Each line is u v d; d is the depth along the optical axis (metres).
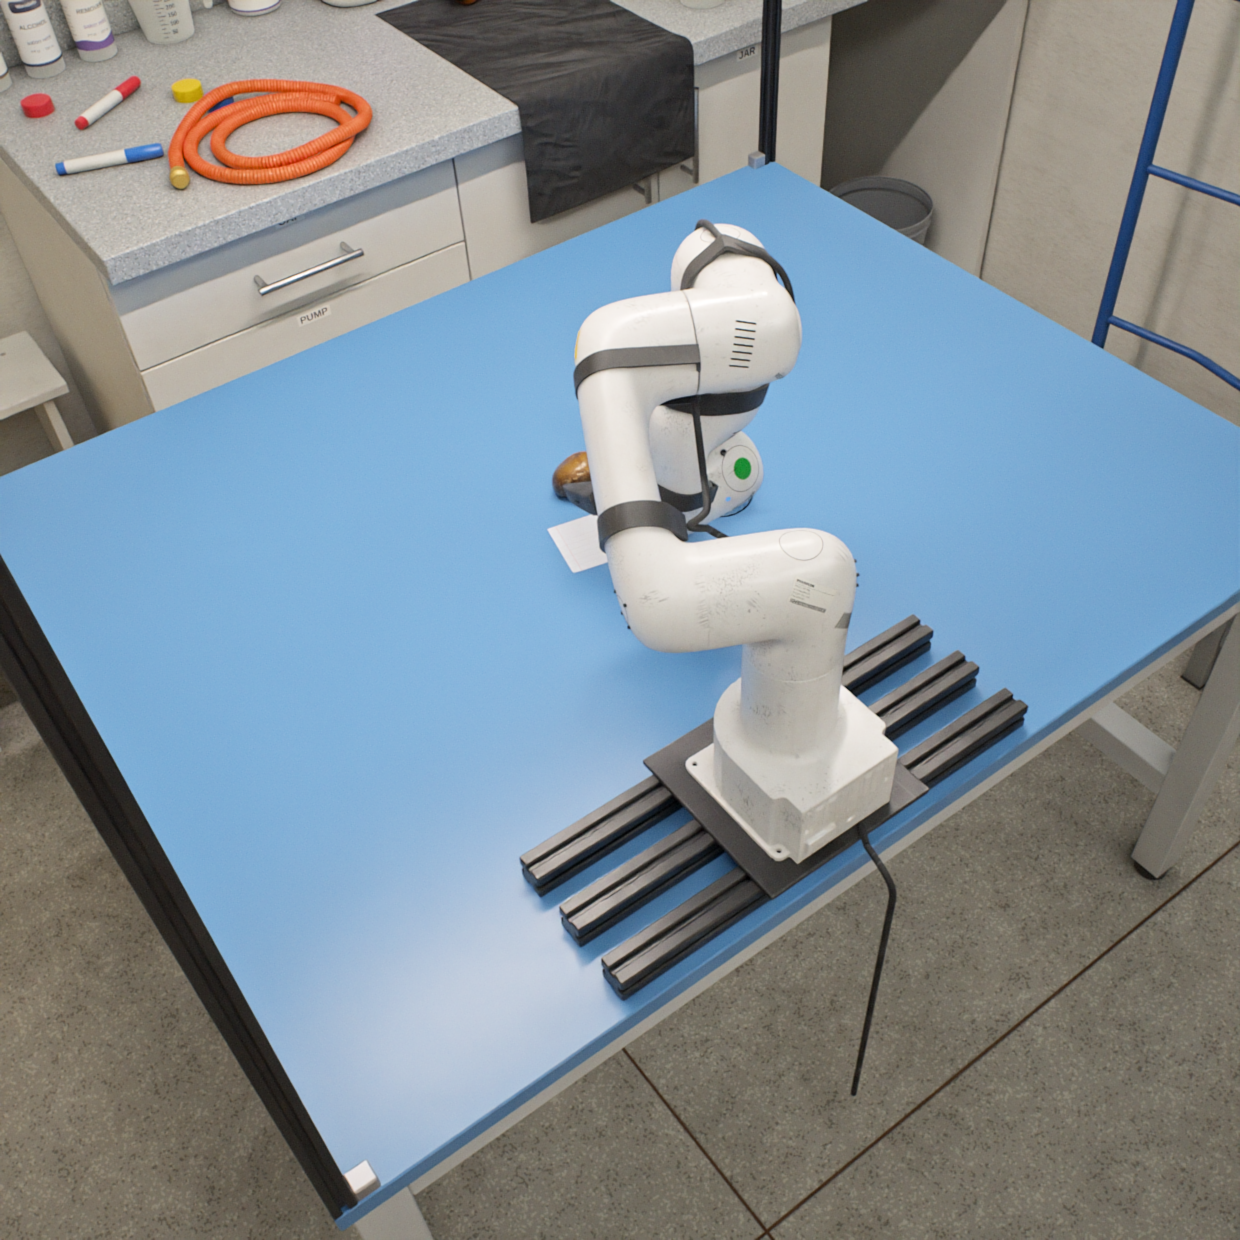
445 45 1.916
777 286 0.998
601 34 1.919
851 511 1.436
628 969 1.041
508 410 1.584
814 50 2.096
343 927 1.112
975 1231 1.622
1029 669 1.272
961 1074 1.758
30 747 2.212
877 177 2.766
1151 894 1.929
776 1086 1.758
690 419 1.116
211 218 1.611
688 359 0.969
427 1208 1.670
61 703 0.526
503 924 1.107
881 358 1.622
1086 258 2.553
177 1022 1.859
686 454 1.133
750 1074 1.770
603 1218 1.652
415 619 1.354
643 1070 1.781
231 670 1.317
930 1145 1.696
